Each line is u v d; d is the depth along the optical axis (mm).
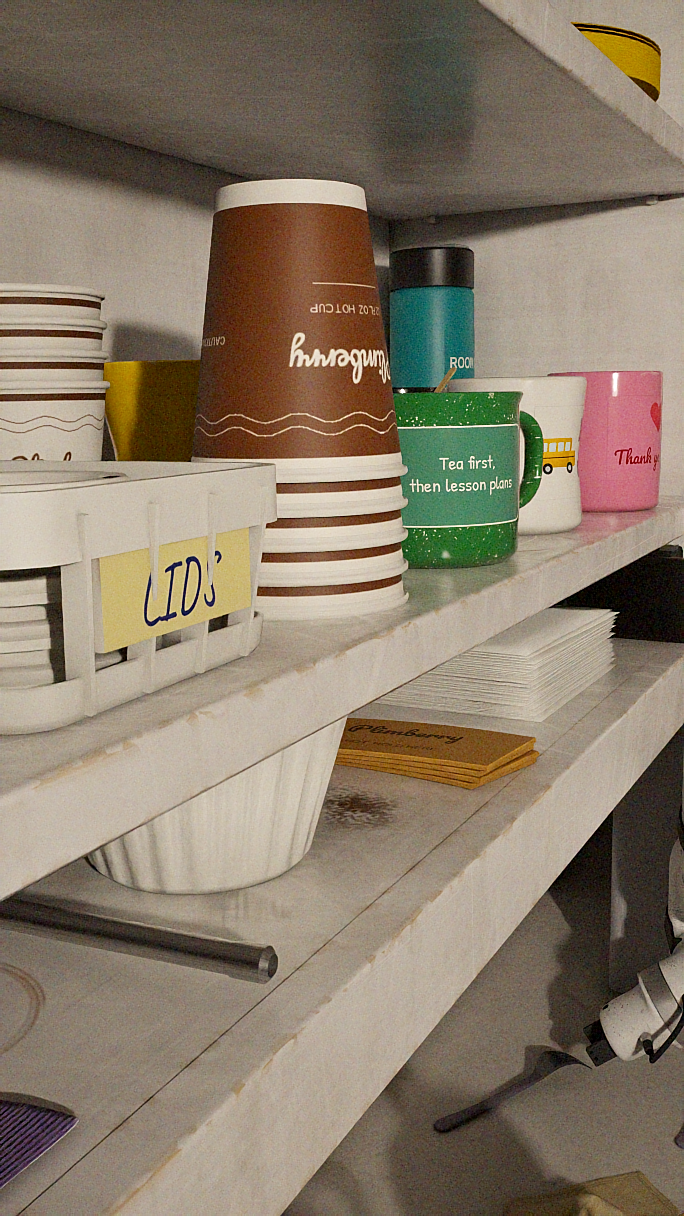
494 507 571
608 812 645
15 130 625
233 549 356
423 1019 421
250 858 429
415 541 566
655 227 932
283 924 406
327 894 430
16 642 319
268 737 351
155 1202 277
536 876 533
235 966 352
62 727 304
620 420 811
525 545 654
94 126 658
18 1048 331
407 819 505
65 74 553
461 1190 1015
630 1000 1130
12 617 322
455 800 528
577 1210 945
